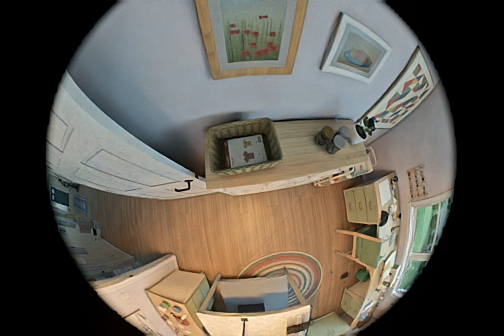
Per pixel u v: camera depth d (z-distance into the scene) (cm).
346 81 43.1
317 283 111.9
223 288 100.1
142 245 129.7
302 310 41.9
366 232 97.2
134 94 33.5
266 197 165.1
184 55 28.0
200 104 52.2
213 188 60.3
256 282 104.8
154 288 55.0
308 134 70.2
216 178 62.0
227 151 63.3
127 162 34.2
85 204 129.0
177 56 27.4
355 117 75.2
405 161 76.4
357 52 25.2
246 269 129.2
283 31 23.9
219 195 166.1
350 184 167.2
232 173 59.3
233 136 67.0
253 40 27.1
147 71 27.5
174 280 86.6
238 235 147.9
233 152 63.1
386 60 21.7
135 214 148.8
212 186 60.6
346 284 99.4
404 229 57.1
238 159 61.9
